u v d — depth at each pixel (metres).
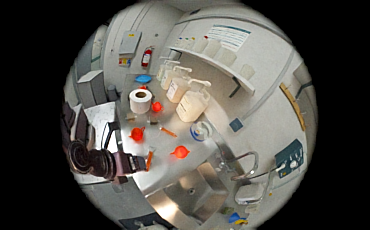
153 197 0.178
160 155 0.344
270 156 0.255
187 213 0.223
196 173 0.507
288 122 0.159
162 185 0.242
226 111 0.502
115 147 0.247
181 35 0.629
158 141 0.391
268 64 0.184
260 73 0.256
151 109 0.510
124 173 0.078
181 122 0.572
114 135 0.278
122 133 0.300
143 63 1.067
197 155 0.446
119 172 0.072
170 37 0.823
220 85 0.494
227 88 0.460
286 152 0.131
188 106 0.497
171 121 0.532
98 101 0.596
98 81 0.452
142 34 0.557
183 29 0.549
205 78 0.574
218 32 0.315
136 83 0.614
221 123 0.548
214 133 0.587
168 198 0.202
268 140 0.282
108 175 0.052
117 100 1.236
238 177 0.194
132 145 0.298
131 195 0.419
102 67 0.512
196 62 0.597
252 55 0.242
